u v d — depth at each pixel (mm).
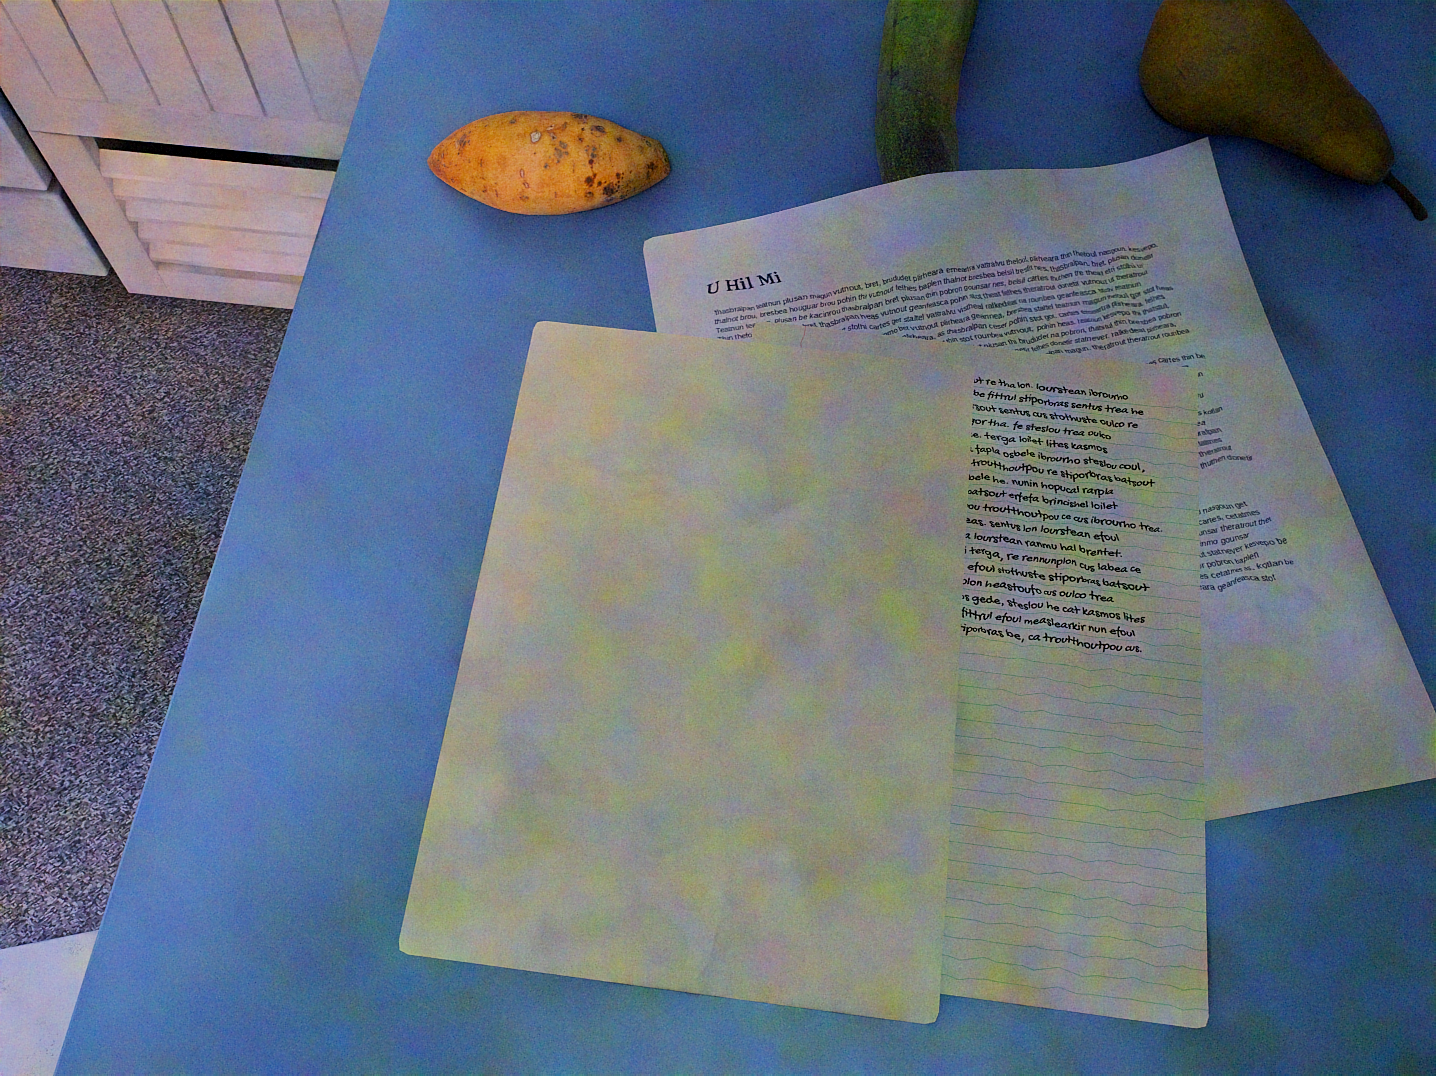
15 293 1586
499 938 548
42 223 1461
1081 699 592
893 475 637
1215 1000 541
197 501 1474
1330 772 580
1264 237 700
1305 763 582
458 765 578
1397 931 553
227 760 579
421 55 748
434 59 747
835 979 542
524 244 694
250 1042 532
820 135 726
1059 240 689
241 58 1216
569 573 616
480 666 597
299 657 599
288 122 1283
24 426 1511
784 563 618
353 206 704
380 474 638
